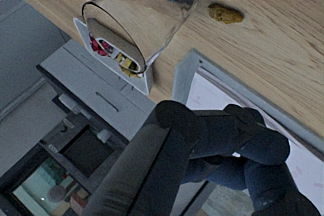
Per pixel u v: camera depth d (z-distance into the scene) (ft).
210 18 0.963
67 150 5.976
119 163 0.215
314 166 1.115
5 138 5.770
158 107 0.267
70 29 2.207
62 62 5.084
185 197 5.439
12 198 5.506
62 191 5.638
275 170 0.362
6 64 5.189
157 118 0.255
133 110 4.751
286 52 0.842
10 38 4.888
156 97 2.018
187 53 1.247
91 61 5.119
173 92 1.717
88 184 5.218
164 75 1.613
